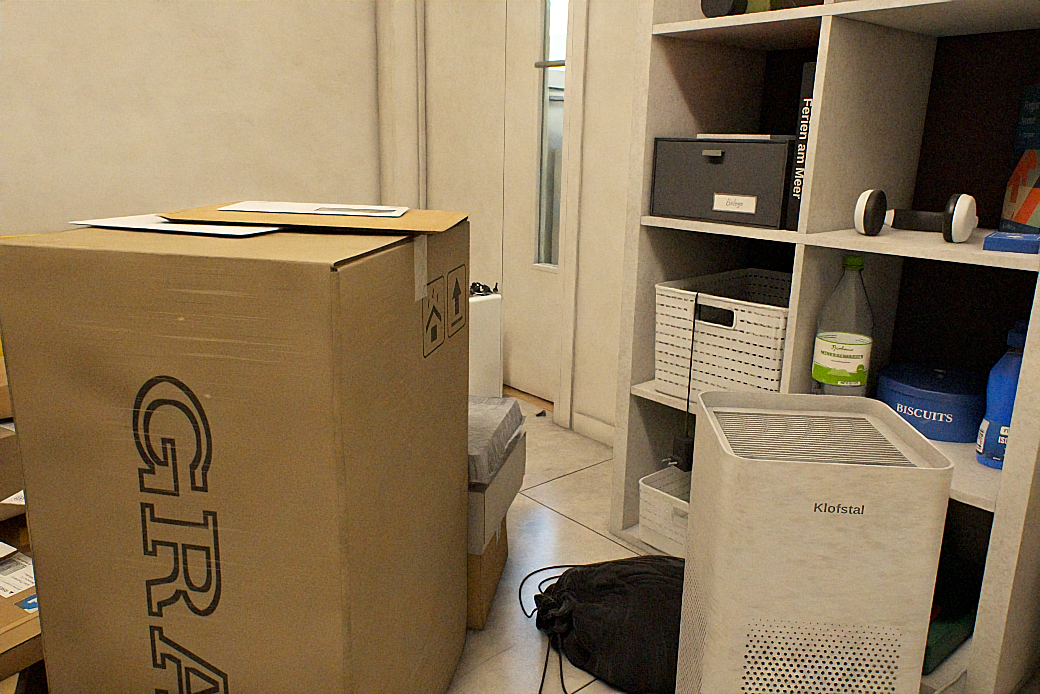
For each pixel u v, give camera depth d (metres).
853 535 0.857
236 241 0.842
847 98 1.309
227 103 2.565
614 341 2.202
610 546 1.705
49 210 2.302
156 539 0.840
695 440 1.056
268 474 0.794
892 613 0.876
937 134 1.497
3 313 0.808
